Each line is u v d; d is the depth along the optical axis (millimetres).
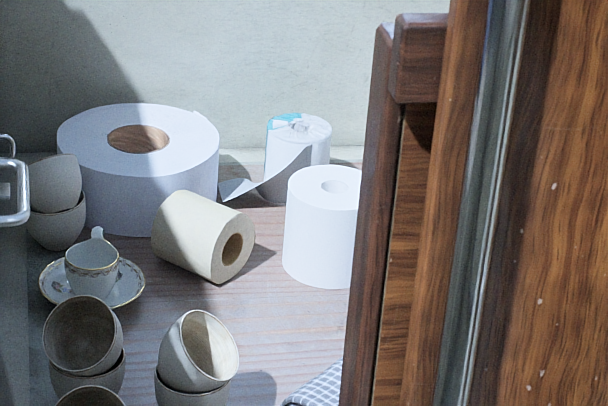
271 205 1948
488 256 812
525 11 741
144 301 1707
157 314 1684
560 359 890
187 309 1699
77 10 1953
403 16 788
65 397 1325
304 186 1759
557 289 863
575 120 807
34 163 1733
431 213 820
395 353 912
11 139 1373
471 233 801
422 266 839
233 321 1683
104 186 1814
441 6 2061
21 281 1731
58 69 1990
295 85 2076
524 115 798
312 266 1754
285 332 1671
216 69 2038
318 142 1932
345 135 2133
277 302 1728
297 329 1678
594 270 861
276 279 1776
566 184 827
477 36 768
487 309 859
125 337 1636
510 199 824
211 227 1718
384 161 840
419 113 830
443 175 807
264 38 2030
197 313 1467
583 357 893
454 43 769
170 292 1730
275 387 1571
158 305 1702
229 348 1481
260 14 2011
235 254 1769
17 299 1694
